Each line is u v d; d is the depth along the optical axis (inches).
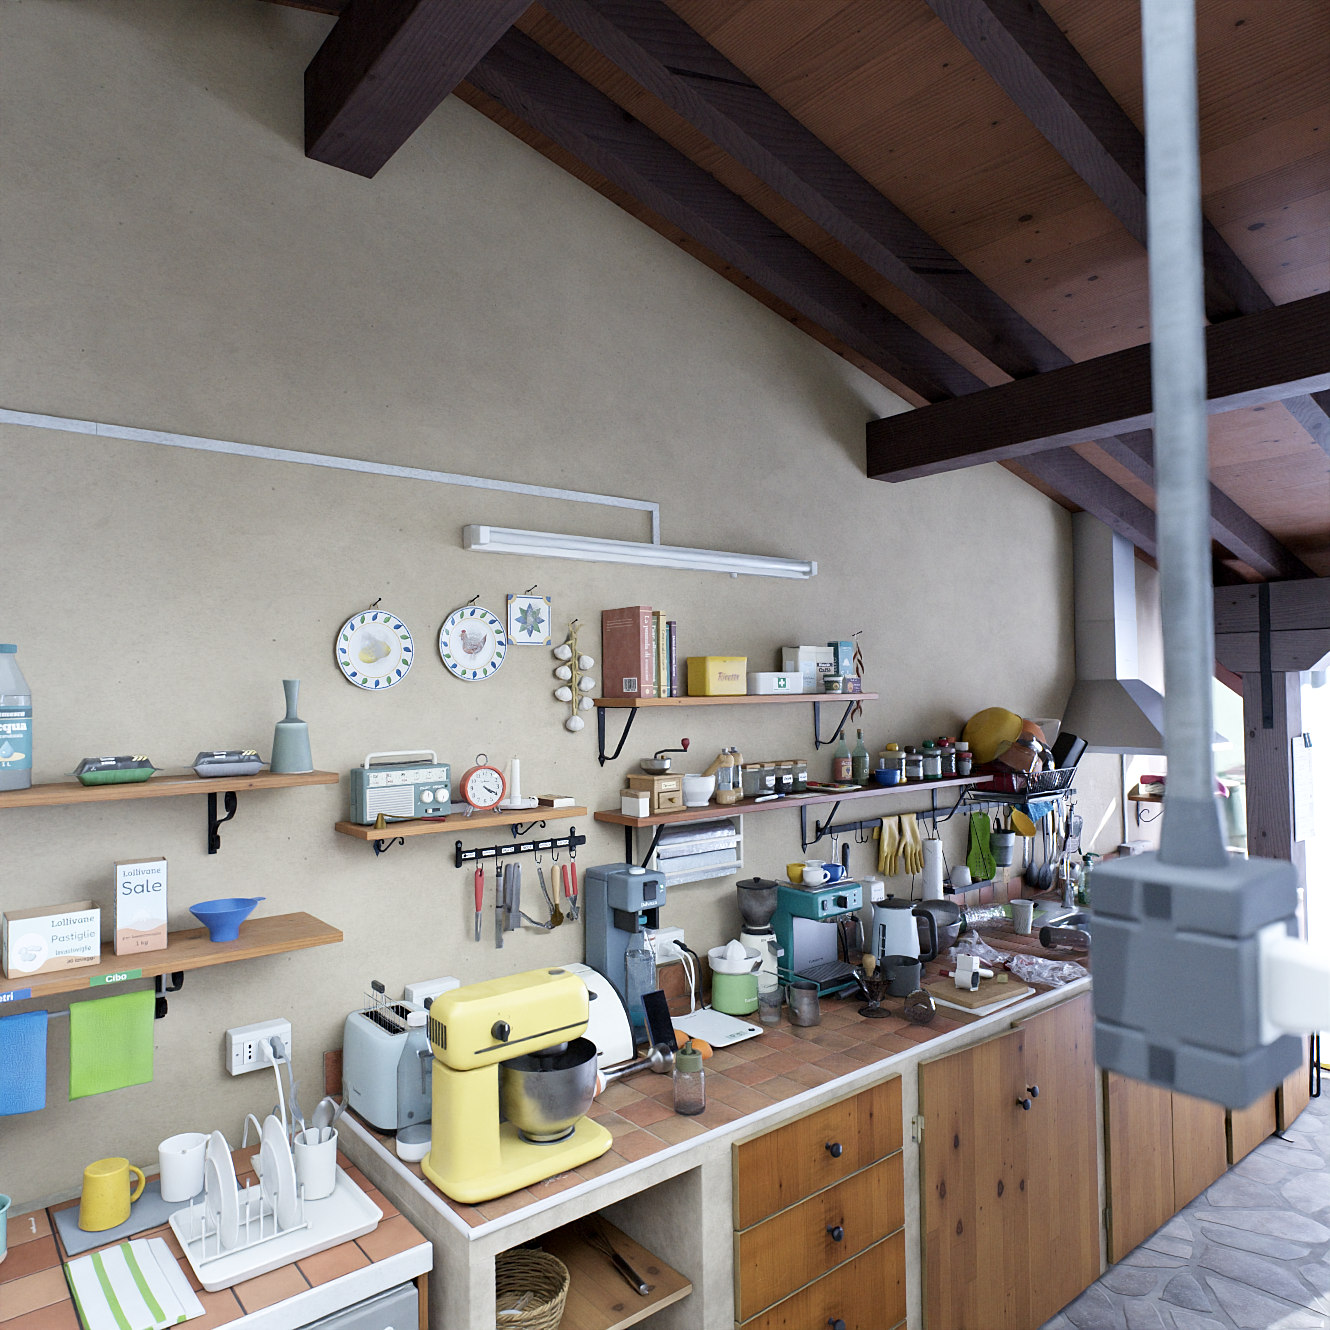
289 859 82.23
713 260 114.05
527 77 85.38
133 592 75.20
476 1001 67.44
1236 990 14.68
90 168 74.15
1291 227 92.75
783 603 122.20
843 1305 83.61
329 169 86.15
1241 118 81.29
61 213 72.86
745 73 85.60
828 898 108.28
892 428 130.21
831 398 129.29
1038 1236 103.98
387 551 88.63
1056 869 159.77
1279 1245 119.61
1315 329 91.35
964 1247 94.67
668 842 105.36
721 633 115.16
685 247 112.46
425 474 90.71
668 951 103.83
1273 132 82.15
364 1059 77.78
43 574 71.42
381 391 88.71
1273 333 94.15
